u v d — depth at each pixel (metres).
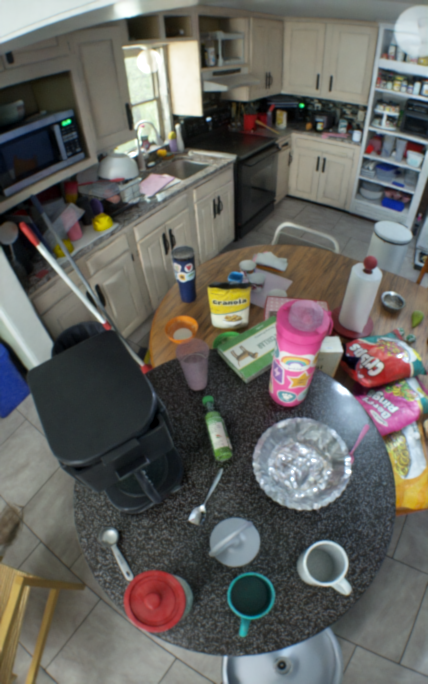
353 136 3.063
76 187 1.862
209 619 0.515
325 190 3.604
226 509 0.670
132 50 1.924
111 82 1.619
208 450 0.768
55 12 0.244
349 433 0.781
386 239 2.288
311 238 3.335
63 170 1.550
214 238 2.852
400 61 2.288
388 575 1.321
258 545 0.594
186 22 1.880
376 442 0.759
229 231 3.042
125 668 1.076
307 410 0.832
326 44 2.703
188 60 2.140
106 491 0.658
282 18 2.659
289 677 0.773
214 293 1.300
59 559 1.410
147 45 1.807
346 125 3.209
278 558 0.594
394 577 1.310
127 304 2.206
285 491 0.691
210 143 2.891
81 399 0.501
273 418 0.821
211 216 2.678
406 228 2.365
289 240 2.023
